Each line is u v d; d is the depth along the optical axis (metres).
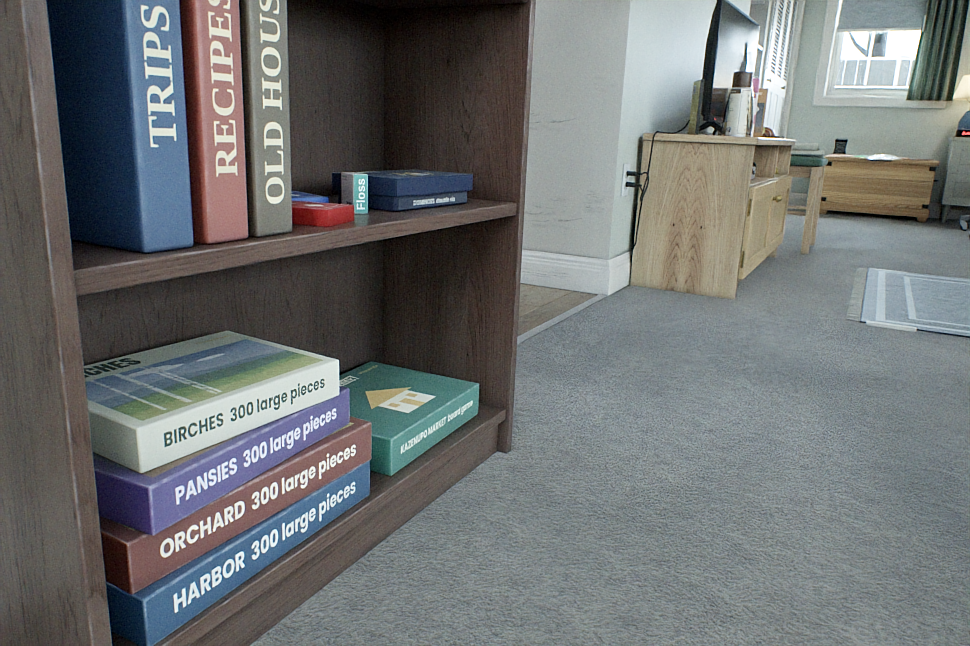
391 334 1.354
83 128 0.611
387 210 0.988
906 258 3.744
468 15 1.151
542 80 2.557
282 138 0.721
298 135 1.089
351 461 0.898
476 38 1.153
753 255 2.775
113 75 0.579
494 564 0.958
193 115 0.636
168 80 0.598
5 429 0.587
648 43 2.594
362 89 1.203
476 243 1.228
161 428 0.671
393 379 1.225
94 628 0.591
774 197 2.983
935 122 5.849
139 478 0.654
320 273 1.181
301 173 1.107
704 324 2.243
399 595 0.887
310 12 1.071
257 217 0.710
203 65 0.626
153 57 0.583
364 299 1.297
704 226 2.607
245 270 1.037
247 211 0.698
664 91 2.868
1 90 0.498
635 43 2.468
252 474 0.759
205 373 0.797
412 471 1.021
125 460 0.671
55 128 0.501
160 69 0.590
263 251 0.699
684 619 0.864
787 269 3.275
